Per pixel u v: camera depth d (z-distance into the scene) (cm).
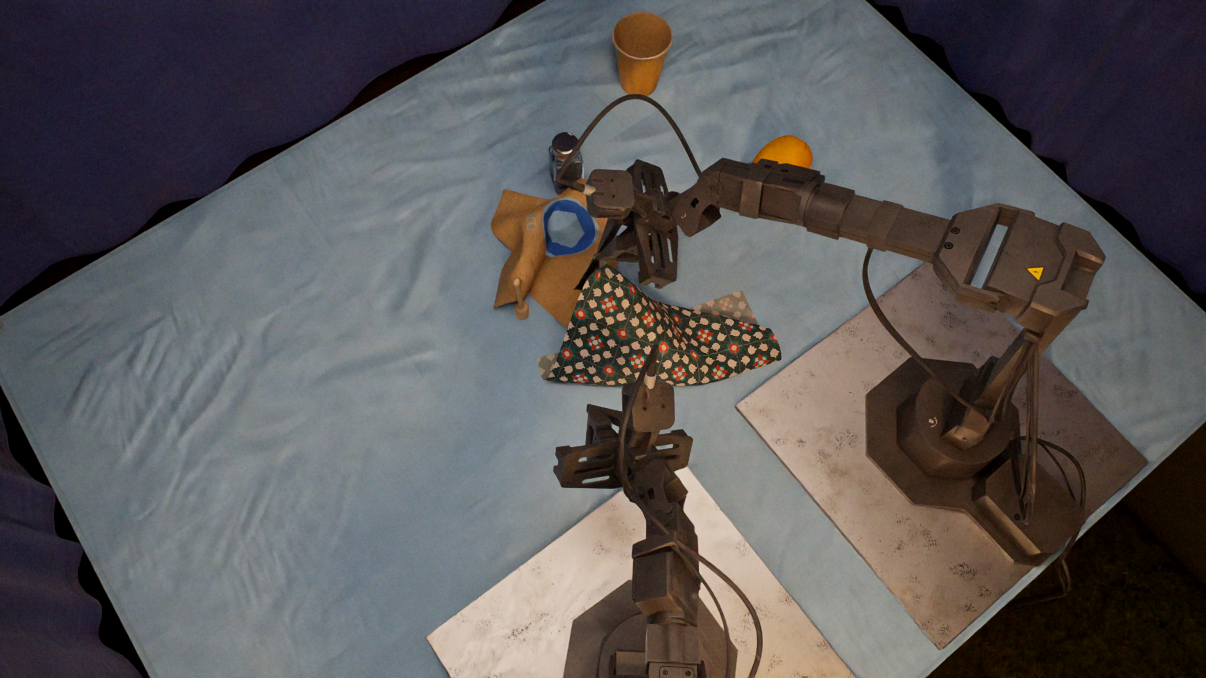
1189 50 107.1
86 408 120.4
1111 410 120.6
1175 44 109.4
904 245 84.5
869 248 96.1
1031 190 134.0
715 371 120.4
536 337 124.6
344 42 130.1
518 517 115.0
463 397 121.2
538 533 114.2
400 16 134.0
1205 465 166.0
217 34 113.5
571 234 126.7
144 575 112.0
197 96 120.3
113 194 123.2
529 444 118.7
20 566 100.4
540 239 123.9
